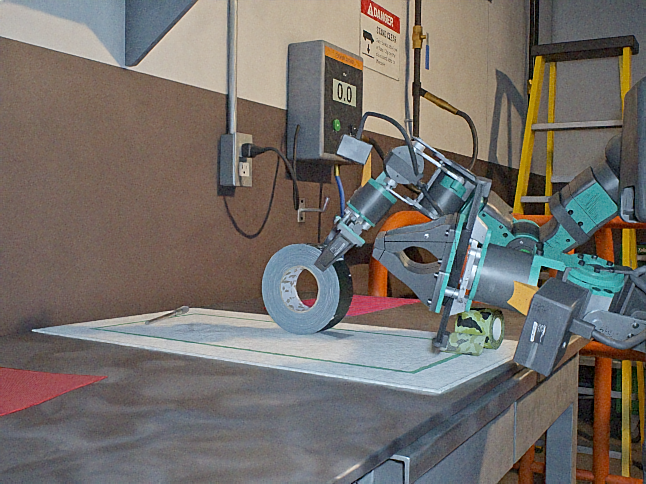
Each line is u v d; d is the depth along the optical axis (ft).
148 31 4.159
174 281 4.674
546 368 1.964
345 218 3.419
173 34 4.609
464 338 3.207
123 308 4.290
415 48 7.698
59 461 1.726
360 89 6.187
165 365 2.865
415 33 7.674
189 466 1.704
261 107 5.476
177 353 3.122
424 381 2.606
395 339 3.519
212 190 4.989
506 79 11.177
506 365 2.955
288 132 5.782
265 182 5.546
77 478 1.616
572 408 4.676
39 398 2.301
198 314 4.338
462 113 7.468
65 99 3.884
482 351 3.140
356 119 6.136
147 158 4.433
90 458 1.751
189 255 4.796
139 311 4.406
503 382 2.911
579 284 2.099
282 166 5.748
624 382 8.290
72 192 3.940
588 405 13.548
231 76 5.083
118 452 1.798
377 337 3.573
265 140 5.533
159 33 4.119
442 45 8.753
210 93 4.945
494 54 10.602
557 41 13.719
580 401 13.616
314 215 6.202
